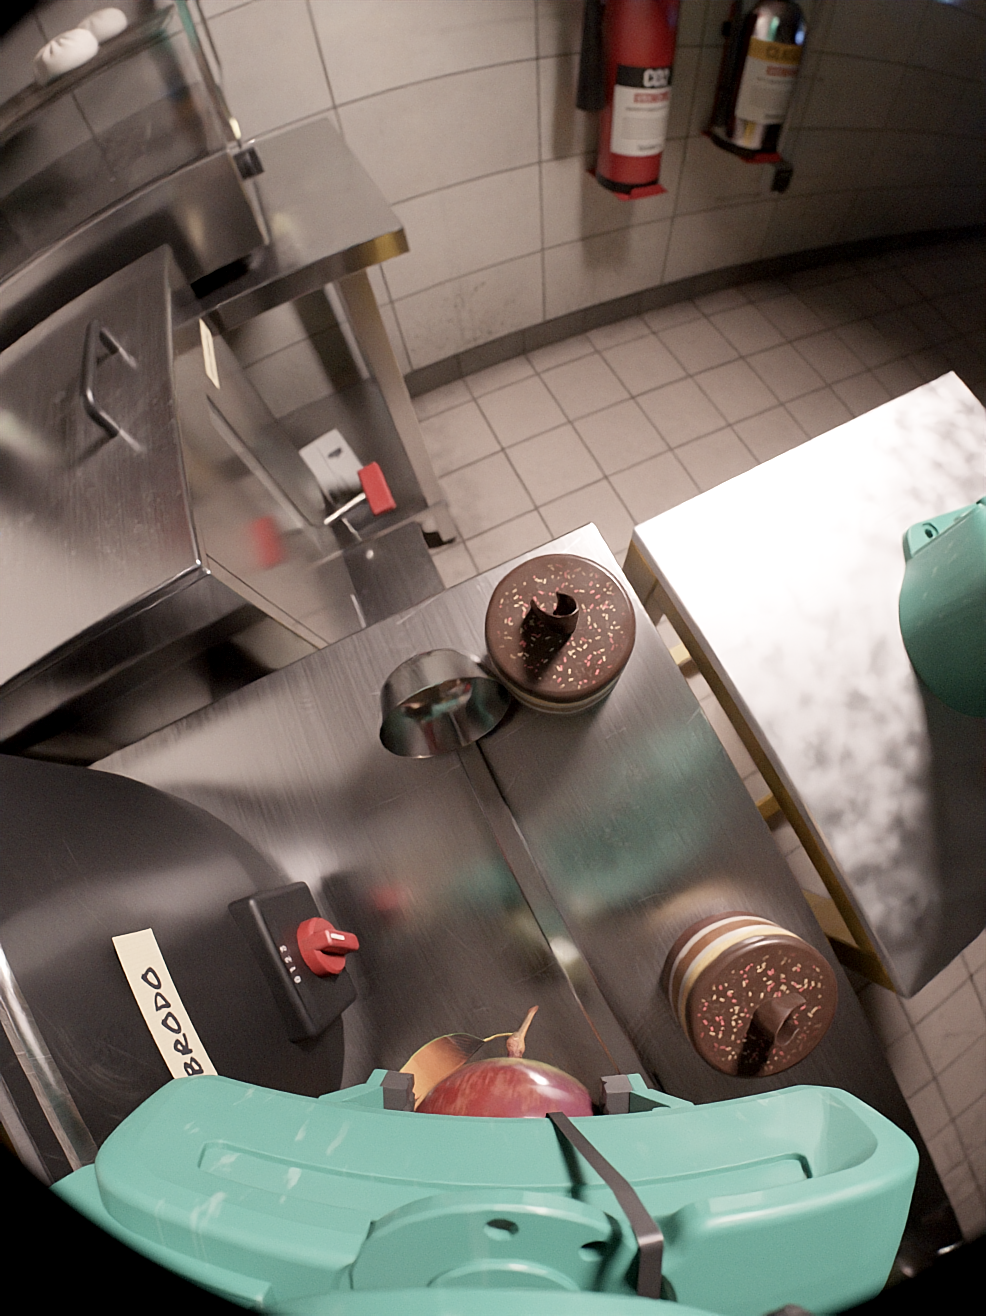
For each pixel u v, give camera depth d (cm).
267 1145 8.1
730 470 140.4
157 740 34.9
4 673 24.8
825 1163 7.4
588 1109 14.4
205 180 39.8
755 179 125.5
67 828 16.7
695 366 153.4
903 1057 86.2
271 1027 19.2
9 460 30.8
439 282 119.2
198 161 37.8
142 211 38.5
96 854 17.0
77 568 27.2
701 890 31.4
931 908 28.8
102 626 26.4
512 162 97.7
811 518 39.1
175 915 18.4
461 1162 8.9
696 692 120.2
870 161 129.9
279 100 64.9
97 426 29.2
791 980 22.9
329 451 113.1
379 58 66.0
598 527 134.9
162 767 34.2
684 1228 5.6
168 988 14.8
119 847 18.8
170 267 38.3
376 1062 27.3
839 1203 5.4
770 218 142.2
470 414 147.8
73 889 14.2
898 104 108.5
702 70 88.9
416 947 30.3
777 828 109.0
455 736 34.4
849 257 174.3
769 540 38.4
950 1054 84.5
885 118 113.3
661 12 62.3
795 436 144.5
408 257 108.9
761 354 155.6
